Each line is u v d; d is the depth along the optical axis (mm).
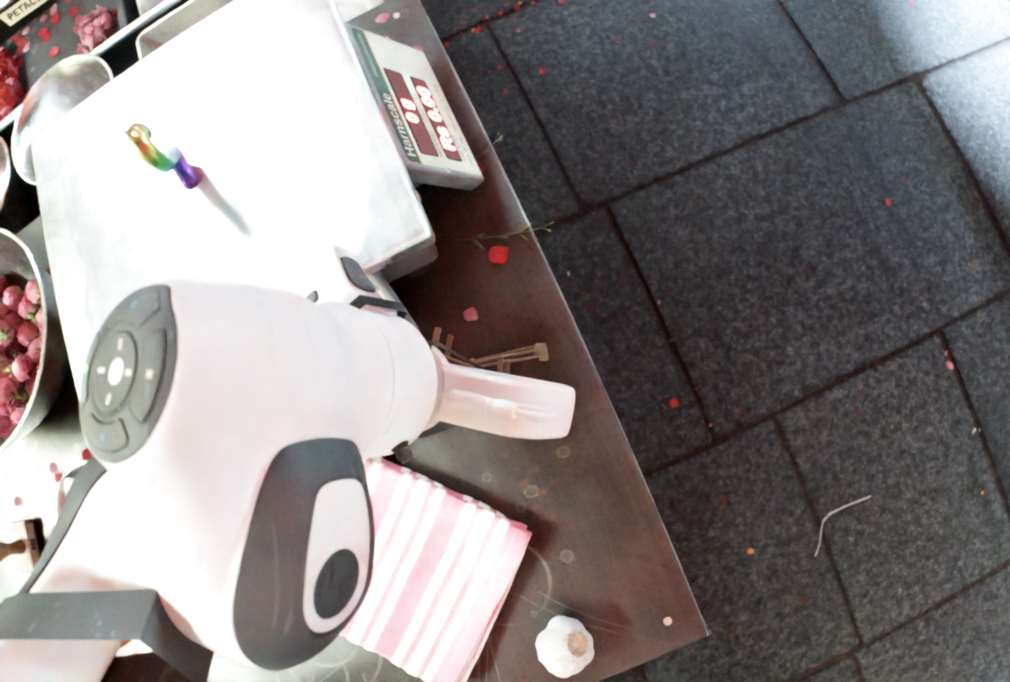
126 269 437
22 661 213
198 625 221
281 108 429
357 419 280
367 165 414
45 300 498
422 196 539
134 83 455
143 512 206
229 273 423
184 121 442
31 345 558
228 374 203
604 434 500
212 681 530
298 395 234
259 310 225
